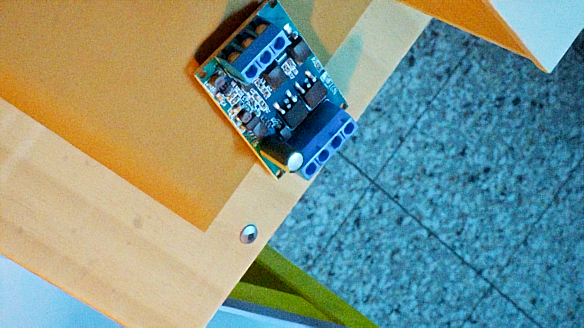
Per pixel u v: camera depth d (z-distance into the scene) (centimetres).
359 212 154.8
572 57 166.8
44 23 30.4
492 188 167.2
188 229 35.3
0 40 29.9
